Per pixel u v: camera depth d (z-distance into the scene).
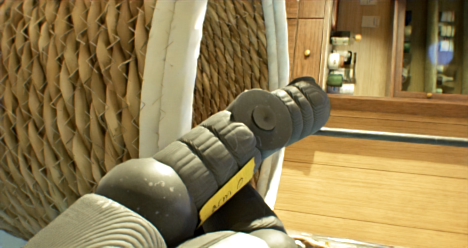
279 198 2.434
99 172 0.171
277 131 0.092
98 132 0.167
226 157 0.082
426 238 2.156
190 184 0.076
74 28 0.177
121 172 0.073
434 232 2.149
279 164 0.399
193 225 0.076
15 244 0.301
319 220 2.343
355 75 2.398
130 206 0.068
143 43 0.161
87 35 0.174
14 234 0.250
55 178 0.182
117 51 0.163
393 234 2.210
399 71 2.037
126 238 0.062
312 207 2.367
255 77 0.414
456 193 2.145
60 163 0.179
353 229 2.278
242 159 0.085
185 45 0.152
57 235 0.061
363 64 2.393
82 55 0.170
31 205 0.201
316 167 2.396
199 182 0.077
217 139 0.084
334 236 2.221
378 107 2.201
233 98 0.426
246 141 0.086
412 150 2.248
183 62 0.152
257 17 0.372
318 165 2.394
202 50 0.412
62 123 0.173
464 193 2.133
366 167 2.310
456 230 2.117
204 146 0.082
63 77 0.173
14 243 0.300
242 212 0.085
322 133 0.788
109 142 0.165
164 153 0.079
